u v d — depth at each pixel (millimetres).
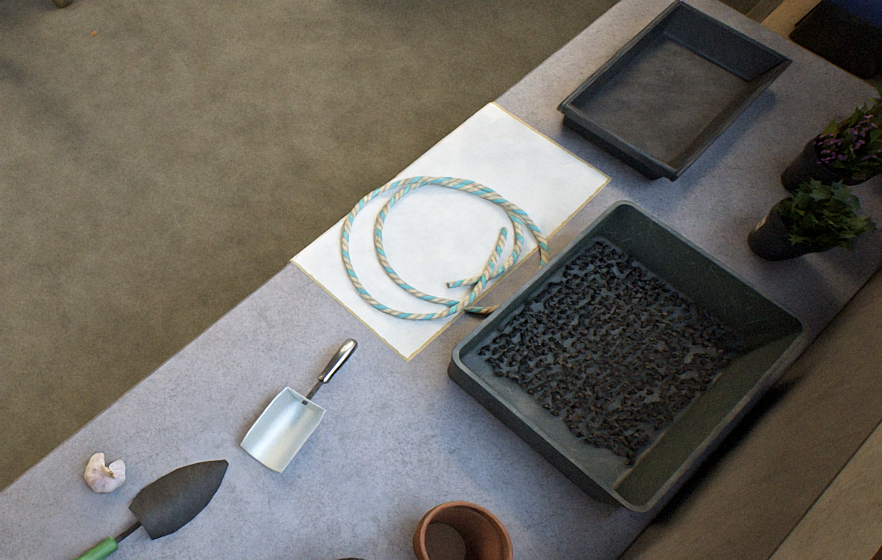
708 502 881
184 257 2066
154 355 1941
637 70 1270
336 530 957
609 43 1303
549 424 1006
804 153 1107
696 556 796
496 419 1015
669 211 1151
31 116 2298
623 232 1095
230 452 1005
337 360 1024
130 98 2319
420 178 1165
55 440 1848
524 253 1125
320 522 962
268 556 945
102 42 2425
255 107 2290
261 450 1004
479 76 2321
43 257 2078
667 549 859
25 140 2258
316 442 1008
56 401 1893
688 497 935
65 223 2125
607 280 1098
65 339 1967
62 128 2275
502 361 1039
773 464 839
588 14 2422
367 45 2389
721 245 1123
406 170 1197
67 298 2020
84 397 1896
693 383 1026
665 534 896
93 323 1985
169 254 2072
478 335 999
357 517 963
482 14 2434
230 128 2258
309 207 2127
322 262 1127
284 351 1067
